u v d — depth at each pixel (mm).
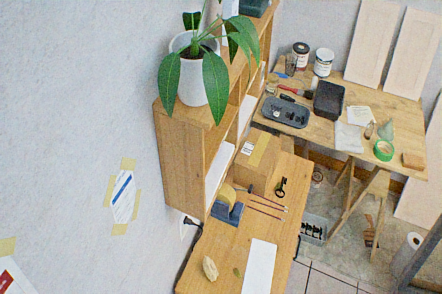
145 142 782
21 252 480
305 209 2333
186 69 681
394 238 2167
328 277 2005
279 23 2101
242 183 1459
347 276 2004
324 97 1915
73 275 620
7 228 445
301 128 1735
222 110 665
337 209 2329
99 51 551
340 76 2060
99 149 615
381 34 1837
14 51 396
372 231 2198
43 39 434
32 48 421
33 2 405
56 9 443
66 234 575
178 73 625
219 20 1034
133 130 717
